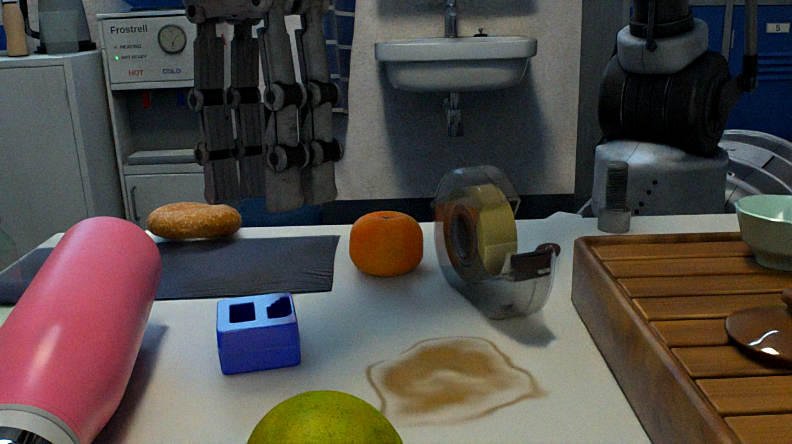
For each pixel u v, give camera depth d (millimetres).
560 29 2344
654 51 819
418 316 488
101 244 416
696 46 816
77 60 1935
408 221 558
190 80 2062
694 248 469
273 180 393
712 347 336
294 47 2369
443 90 2060
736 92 880
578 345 439
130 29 2015
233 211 656
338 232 674
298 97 386
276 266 585
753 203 455
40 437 280
